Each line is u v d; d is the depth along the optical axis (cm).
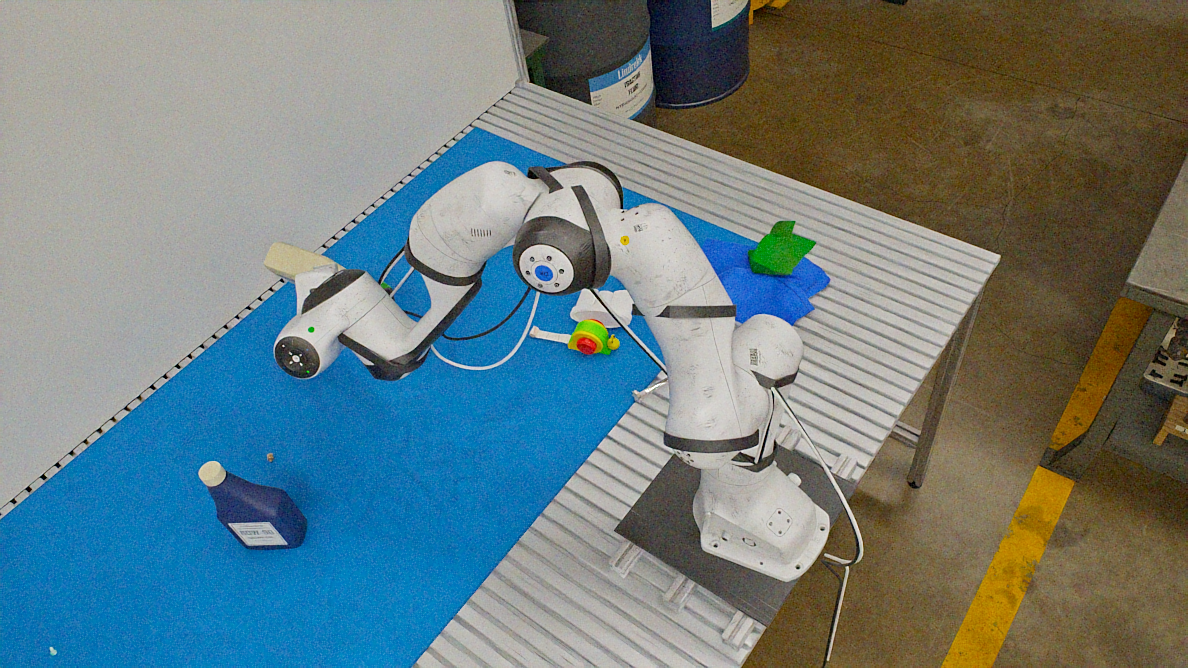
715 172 210.0
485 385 176.8
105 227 164.3
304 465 169.2
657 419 167.3
